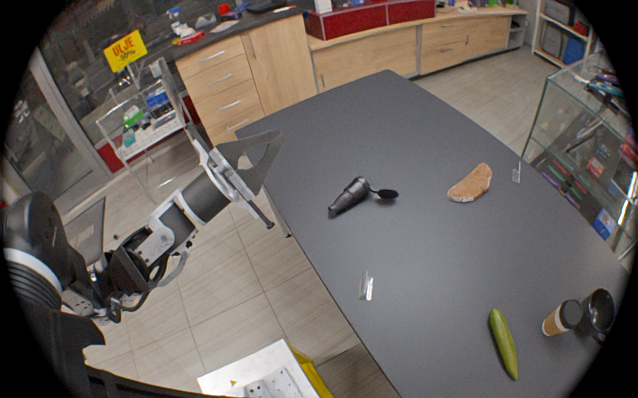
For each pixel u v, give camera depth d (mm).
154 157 2265
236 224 1652
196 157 2135
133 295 342
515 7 2359
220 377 689
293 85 1827
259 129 1015
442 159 794
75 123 1666
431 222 670
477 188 694
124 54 1516
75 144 1767
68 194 1967
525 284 514
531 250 561
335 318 1226
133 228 1762
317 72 1868
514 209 644
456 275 572
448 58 2298
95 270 330
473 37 2278
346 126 949
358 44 1850
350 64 1941
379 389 981
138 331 1257
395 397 944
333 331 1187
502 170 732
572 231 556
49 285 155
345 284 607
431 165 785
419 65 2232
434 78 2391
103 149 1977
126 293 325
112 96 1655
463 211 672
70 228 1888
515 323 466
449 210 682
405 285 582
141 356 1157
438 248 623
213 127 1743
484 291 532
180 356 1161
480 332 477
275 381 665
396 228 676
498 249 587
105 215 1908
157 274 348
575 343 377
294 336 1195
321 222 721
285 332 1212
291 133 968
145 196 1955
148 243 319
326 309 1261
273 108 1874
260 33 1473
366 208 727
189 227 351
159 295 1401
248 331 1232
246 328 1243
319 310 1262
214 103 1637
